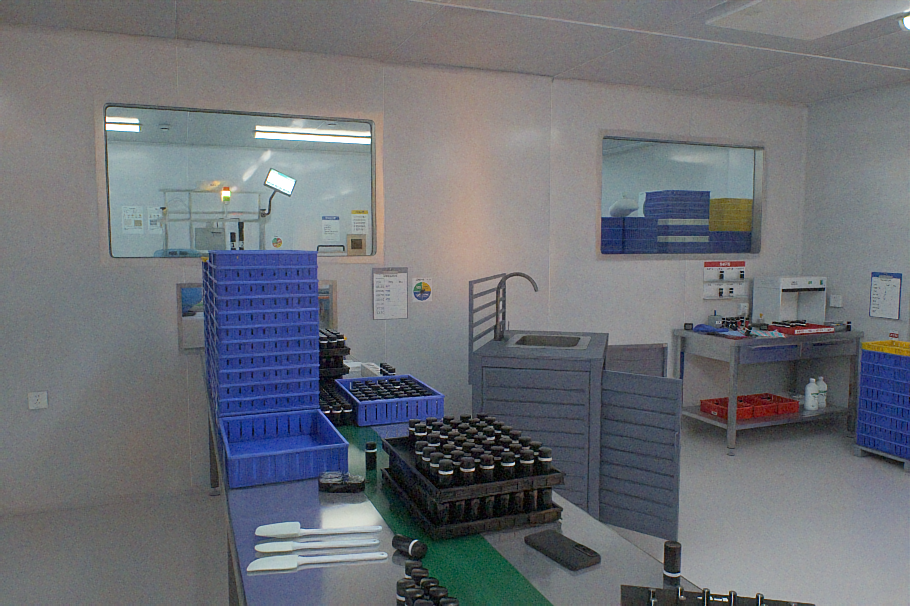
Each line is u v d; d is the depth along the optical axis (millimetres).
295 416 2112
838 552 3140
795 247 5462
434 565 1283
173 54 3684
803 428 5240
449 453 1499
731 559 3075
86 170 3576
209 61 3753
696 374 5192
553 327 4696
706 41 3698
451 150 4317
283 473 1776
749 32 3543
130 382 3738
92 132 3572
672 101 4910
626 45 3786
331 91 4011
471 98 4338
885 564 3020
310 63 3954
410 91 4187
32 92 3457
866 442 4502
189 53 3713
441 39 3675
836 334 4827
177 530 3382
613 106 4731
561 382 3131
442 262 4357
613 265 4835
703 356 4840
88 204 3592
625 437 3088
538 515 1472
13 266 3489
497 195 4460
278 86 3899
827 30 3440
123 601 2709
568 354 3176
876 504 3715
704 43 3742
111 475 3740
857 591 2787
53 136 3508
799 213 5444
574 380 3115
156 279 3744
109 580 2878
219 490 3927
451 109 4295
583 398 3112
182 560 3062
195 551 3152
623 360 3909
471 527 1415
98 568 2983
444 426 1673
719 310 5225
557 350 3293
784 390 5544
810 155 5357
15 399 3540
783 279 4992
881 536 3309
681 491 3918
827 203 5231
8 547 3184
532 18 3330
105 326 3670
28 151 3472
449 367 4433
